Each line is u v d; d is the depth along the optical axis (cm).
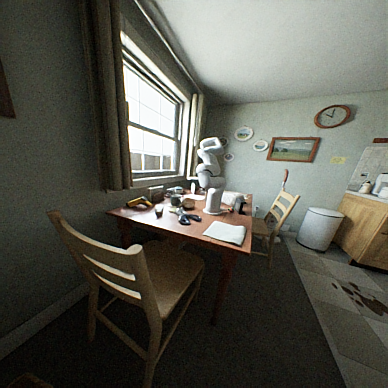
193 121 147.1
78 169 67.2
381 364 62.7
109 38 54.0
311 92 140.8
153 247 83.5
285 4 67.5
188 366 58.0
